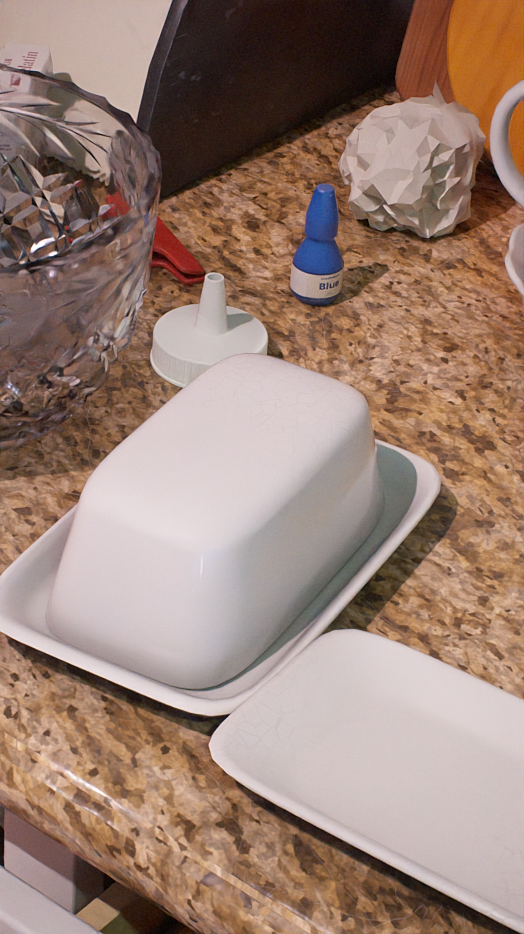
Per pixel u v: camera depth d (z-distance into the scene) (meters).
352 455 0.848
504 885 0.728
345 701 0.795
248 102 1.140
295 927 0.720
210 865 0.738
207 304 0.970
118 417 0.950
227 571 0.783
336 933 0.714
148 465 0.804
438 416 0.968
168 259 1.049
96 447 0.930
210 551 0.778
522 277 0.991
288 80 1.162
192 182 1.132
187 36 1.073
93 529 0.794
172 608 0.787
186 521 0.782
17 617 0.816
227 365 0.866
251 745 0.763
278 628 0.821
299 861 0.739
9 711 0.791
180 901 0.741
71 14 1.102
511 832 0.749
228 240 1.084
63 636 0.812
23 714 0.790
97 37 1.094
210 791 0.764
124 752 0.777
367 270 1.069
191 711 0.772
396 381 0.989
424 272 1.072
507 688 0.820
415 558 0.882
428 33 1.191
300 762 0.769
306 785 0.761
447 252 1.089
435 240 1.099
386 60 1.234
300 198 1.125
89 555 0.798
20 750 0.779
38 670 0.810
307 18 1.152
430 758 0.776
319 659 0.800
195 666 0.792
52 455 0.923
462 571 0.877
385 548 0.857
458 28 1.154
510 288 1.064
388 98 1.229
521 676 0.826
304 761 0.770
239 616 0.794
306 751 0.773
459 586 0.868
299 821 0.755
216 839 0.745
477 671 0.826
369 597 0.859
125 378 0.976
